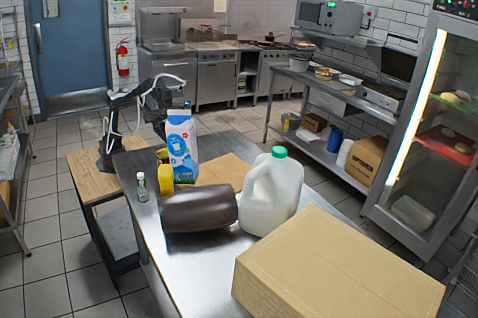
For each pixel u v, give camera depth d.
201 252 0.699
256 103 4.305
